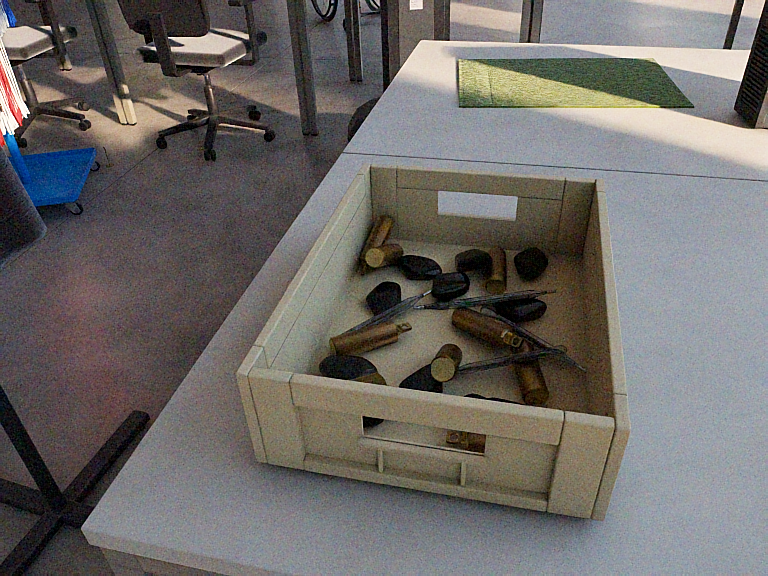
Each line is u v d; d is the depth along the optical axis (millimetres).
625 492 529
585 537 497
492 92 1349
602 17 4968
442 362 569
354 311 723
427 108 1294
